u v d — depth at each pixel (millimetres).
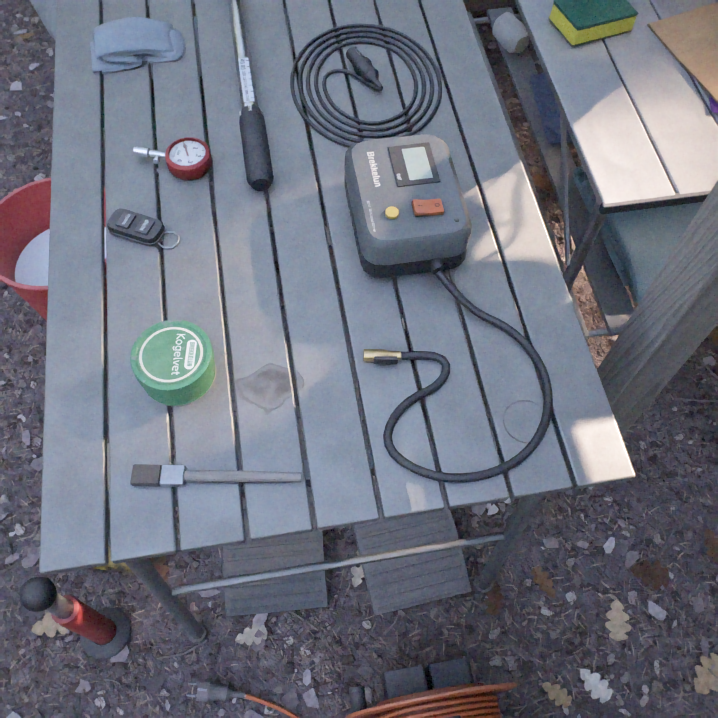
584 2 1090
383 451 807
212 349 819
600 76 1062
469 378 851
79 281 905
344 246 937
